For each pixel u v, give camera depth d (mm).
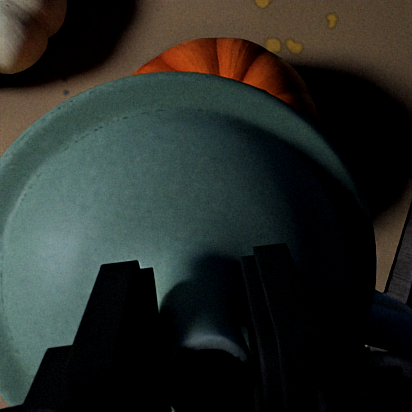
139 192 141
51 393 91
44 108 473
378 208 514
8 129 465
